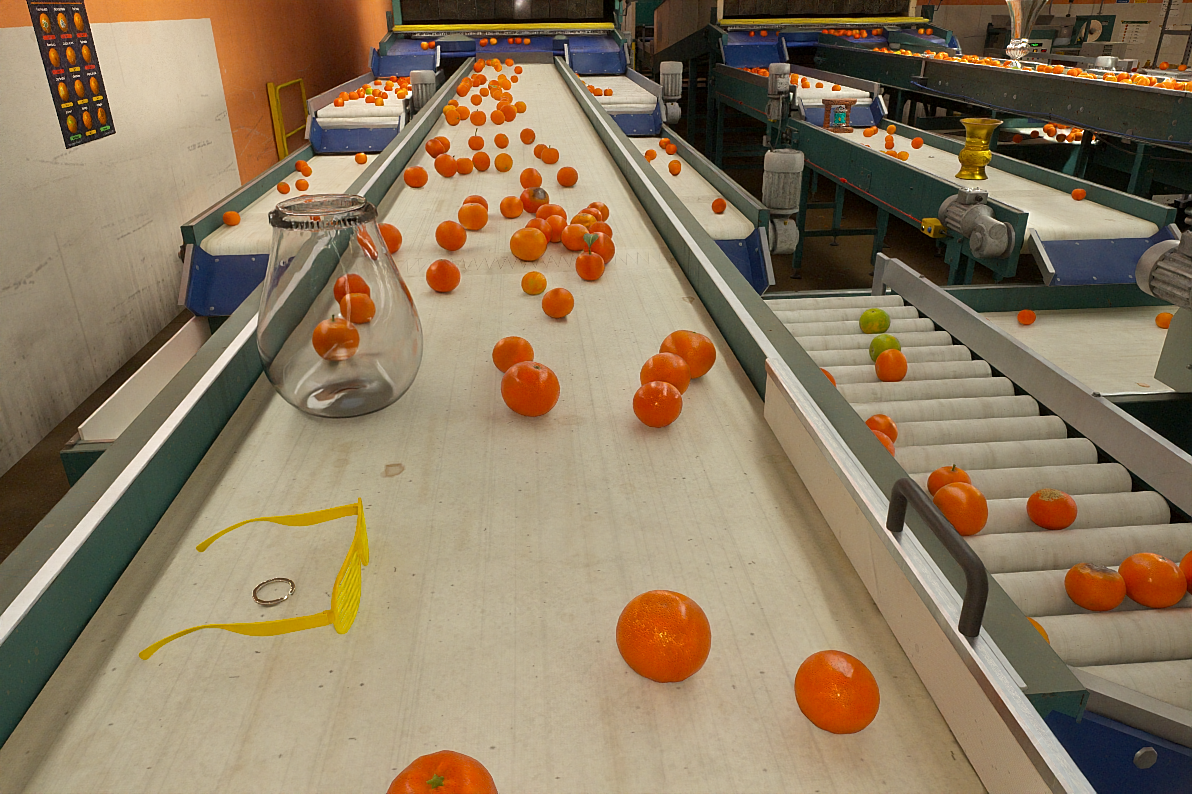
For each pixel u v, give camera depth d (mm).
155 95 4897
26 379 3531
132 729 539
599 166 2388
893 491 587
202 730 538
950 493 1026
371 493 797
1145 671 814
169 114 5079
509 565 693
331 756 518
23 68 3608
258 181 3476
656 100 5056
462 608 644
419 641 611
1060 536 1020
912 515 660
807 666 528
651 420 893
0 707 533
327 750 522
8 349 3419
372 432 911
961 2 11789
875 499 637
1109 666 824
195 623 631
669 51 10683
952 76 5210
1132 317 3004
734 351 1117
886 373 1442
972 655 487
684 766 509
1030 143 4997
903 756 514
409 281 1409
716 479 815
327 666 589
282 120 7190
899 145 4813
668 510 766
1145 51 12287
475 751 521
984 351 1519
